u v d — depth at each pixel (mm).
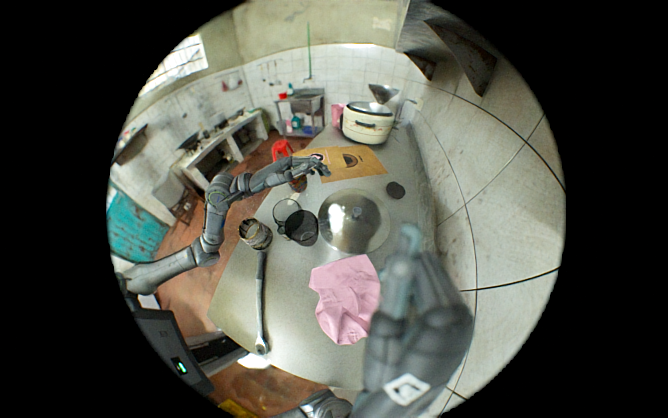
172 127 768
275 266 343
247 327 237
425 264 84
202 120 1194
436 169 402
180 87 549
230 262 335
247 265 337
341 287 301
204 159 1532
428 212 370
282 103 1939
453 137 297
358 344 236
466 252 193
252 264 340
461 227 230
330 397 121
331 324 234
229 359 305
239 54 993
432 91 433
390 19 462
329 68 1282
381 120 531
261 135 2135
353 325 258
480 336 74
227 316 243
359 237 379
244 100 1759
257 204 1408
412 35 146
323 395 129
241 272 323
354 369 193
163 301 574
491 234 140
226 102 1433
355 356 216
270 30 703
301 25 685
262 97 1852
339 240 378
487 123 147
